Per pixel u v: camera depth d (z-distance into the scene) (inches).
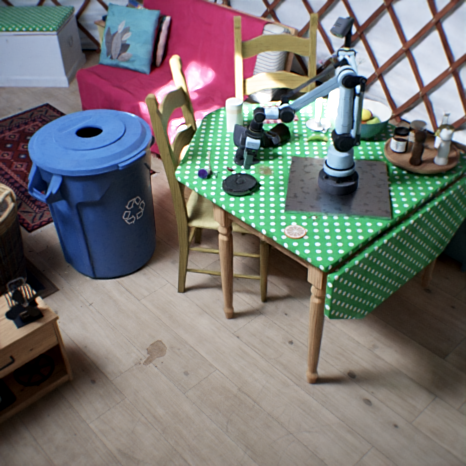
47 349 95.68
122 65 170.17
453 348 105.82
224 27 154.40
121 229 115.63
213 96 155.67
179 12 165.76
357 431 93.33
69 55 200.09
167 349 107.62
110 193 109.60
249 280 121.33
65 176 105.76
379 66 171.52
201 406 97.84
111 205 111.27
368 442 91.77
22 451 92.34
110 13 170.41
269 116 85.98
